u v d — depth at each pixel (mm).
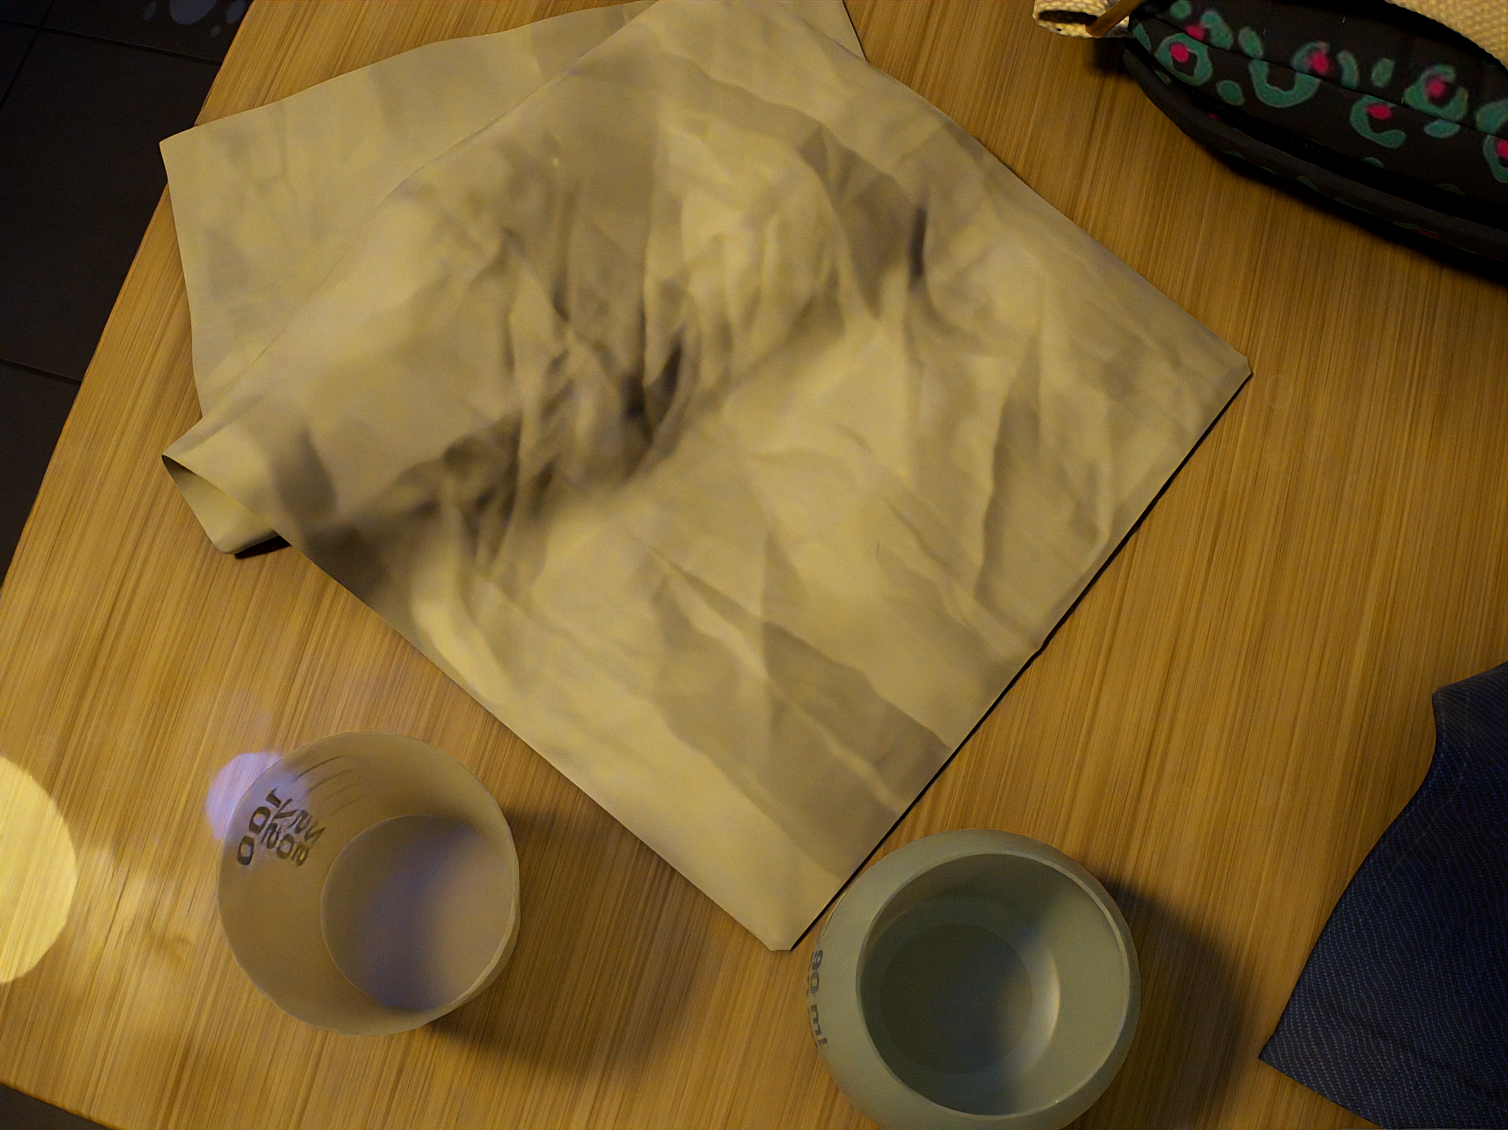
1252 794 417
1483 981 396
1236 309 451
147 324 449
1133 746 420
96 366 445
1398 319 451
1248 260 455
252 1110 394
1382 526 435
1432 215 420
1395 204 422
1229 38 413
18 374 1410
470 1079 397
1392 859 395
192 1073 397
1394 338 449
